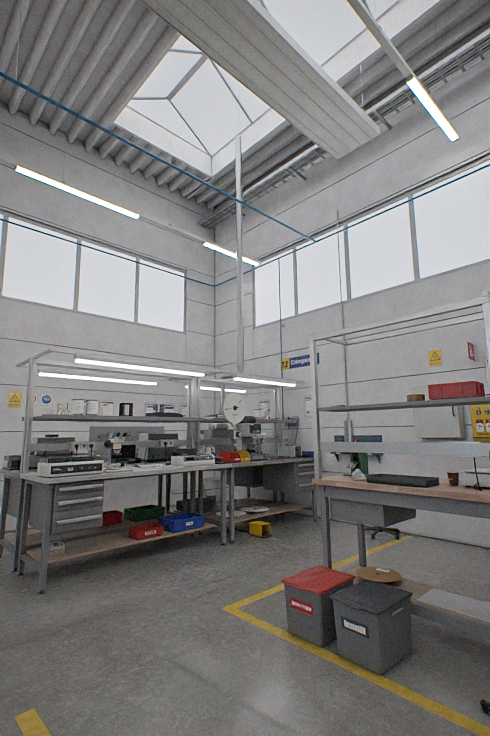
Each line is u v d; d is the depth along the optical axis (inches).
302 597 95.48
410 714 69.95
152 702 73.58
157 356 279.44
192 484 194.83
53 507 129.20
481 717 69.36
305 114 190.43
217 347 314.16
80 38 190.00
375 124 201.36
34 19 186.99
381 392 209.08
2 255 221.69
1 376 212.62
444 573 138.11
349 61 207.43
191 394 204.51
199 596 120.24
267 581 131.60
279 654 88.54
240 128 267.13
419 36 194.01
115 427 251.19
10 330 218.38
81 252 253.55
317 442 117.80
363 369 218.16
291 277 266.91
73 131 248.84
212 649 90.89
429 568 143.14
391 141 220.70
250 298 291.76
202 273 318.39
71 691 77.24
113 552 166.68
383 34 141.08
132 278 276.12
